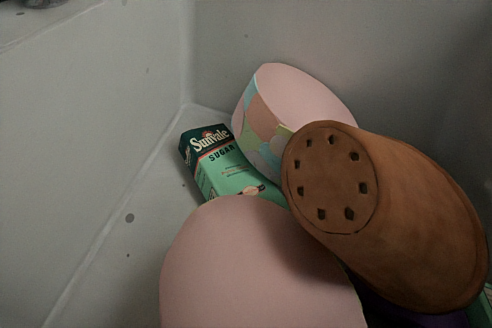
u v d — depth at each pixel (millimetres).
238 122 460
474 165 402
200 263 274
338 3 469
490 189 371
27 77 264
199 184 441
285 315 243
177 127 576
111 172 403
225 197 331
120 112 410
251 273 267
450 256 240
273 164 406
